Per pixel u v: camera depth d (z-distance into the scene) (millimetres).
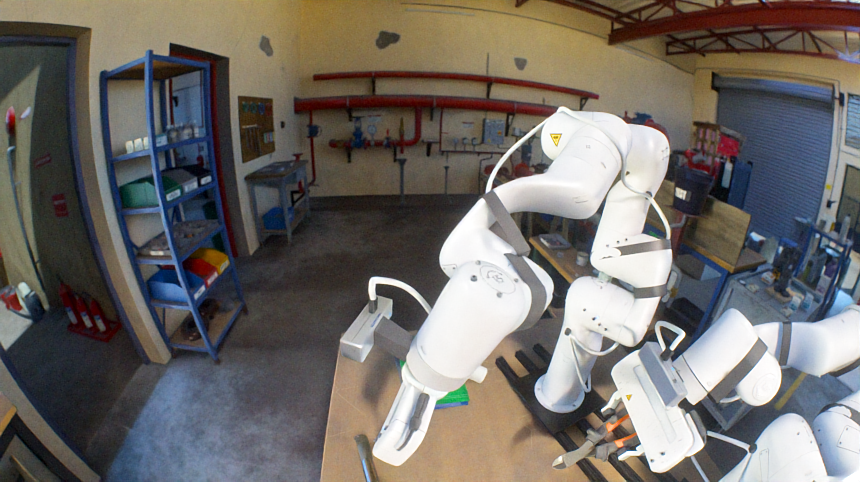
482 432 557
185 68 1224
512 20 4406
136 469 678
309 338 1869
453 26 4371
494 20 4384
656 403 312
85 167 856
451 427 571
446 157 5155
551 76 4874
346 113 4739
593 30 4553
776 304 773
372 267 2849
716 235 1199
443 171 5348
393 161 5166
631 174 446
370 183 5261
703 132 3881
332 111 4690
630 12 3858
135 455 742
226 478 859
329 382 1537
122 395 1025
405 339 320
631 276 444
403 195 4991
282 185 2905
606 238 479
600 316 466
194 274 1480
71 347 1126
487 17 4353
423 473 465
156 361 1364
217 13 1744
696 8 2915
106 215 986
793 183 2948
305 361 1668
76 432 619
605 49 4721
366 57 4416
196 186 1420
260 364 1584
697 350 284
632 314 427
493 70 4745
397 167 5216
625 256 446
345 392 647
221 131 2407
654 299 408
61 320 1307
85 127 783
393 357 773
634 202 448
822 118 1955
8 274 1065
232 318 1777
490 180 488
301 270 2724
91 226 956
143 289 1245
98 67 736
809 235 1161
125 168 1119
